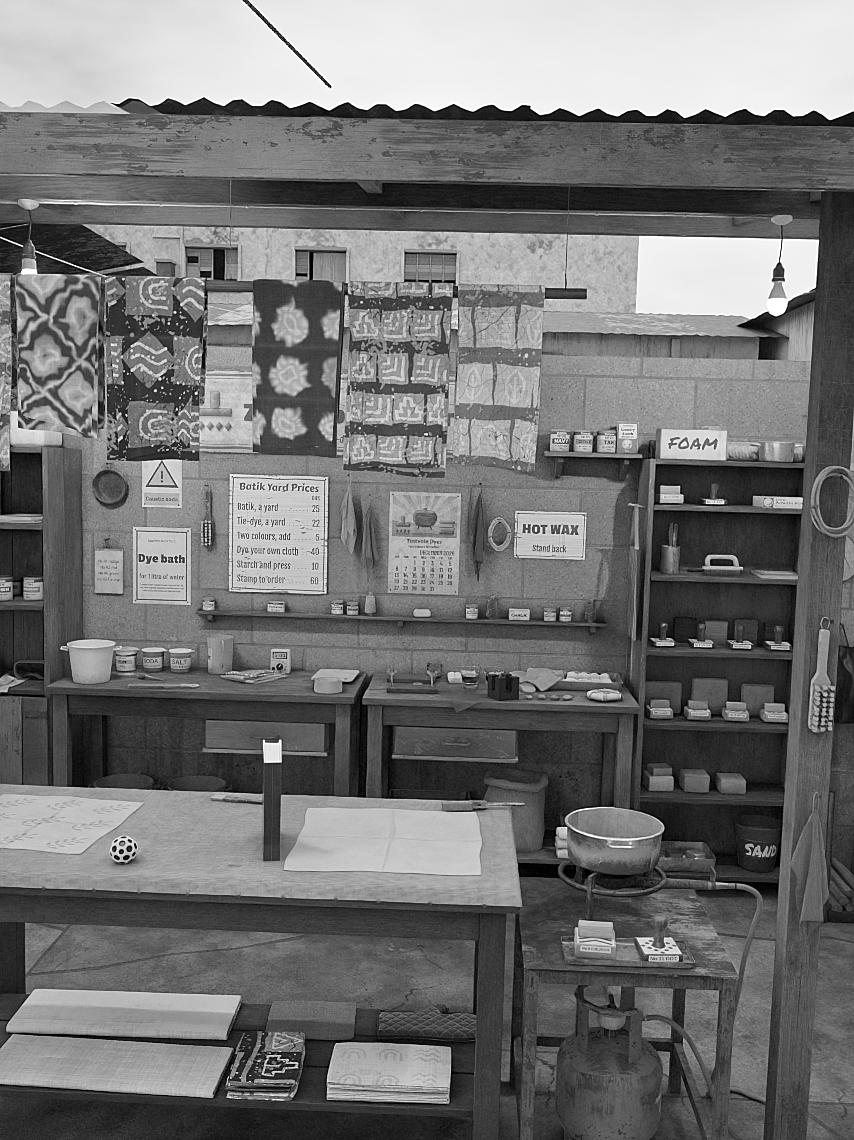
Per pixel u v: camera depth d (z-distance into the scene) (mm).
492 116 2393
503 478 4633
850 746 4701
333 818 2926
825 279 2443
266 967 3800
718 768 4710
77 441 4675
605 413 4591
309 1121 2927
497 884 2503
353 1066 2712
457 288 2515
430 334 2524
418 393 2542
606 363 4570
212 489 4677
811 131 2242
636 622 4552
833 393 2460
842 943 4118
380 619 4649
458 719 4257
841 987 3768
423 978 3751
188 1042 2888
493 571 4674
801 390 4556
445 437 2548
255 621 4729
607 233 4547
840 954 4024
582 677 4537
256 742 4291
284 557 4689
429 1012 3023
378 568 4689
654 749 4711
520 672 4630
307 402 2556
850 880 4411
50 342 2554
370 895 2478
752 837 4520
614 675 4655
